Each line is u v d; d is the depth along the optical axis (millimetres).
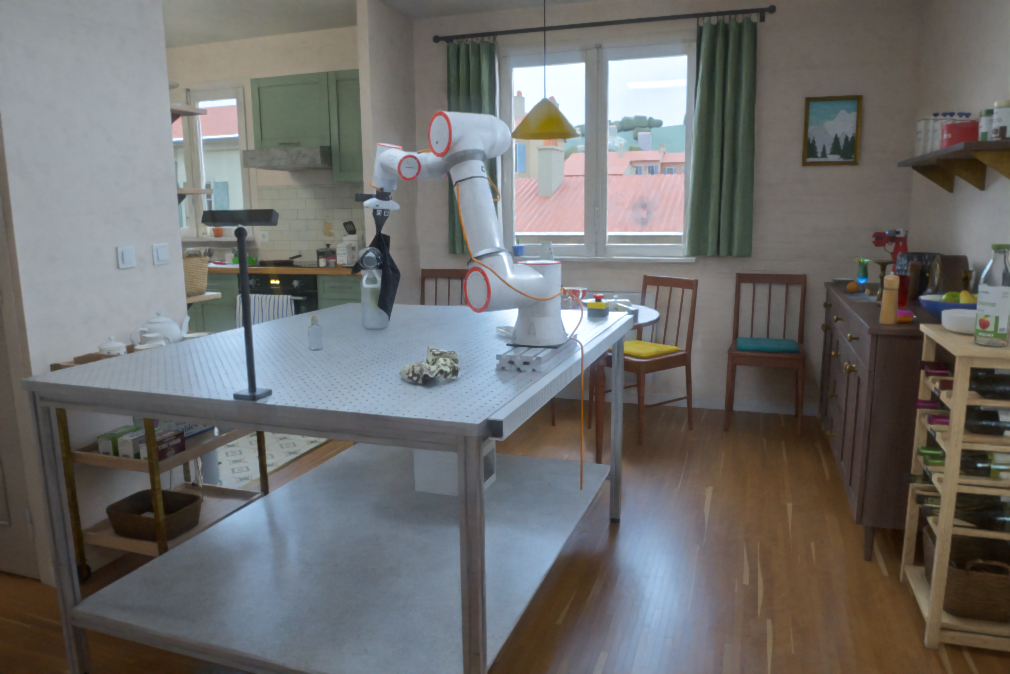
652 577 2497
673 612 2276
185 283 3094
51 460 1832
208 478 3330
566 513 2474
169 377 1793
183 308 2953
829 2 3991
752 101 4141
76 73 2419
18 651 2087
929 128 3046
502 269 1819
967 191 2969
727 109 4073
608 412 4542
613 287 4665
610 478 2908
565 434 4110
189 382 1737
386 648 1715
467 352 2063
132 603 1919
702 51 4065
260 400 1562
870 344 2439
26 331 2298
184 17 4594
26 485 2426
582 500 2583
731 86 4062
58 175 2377
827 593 2366
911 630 2143
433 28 4745
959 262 2765
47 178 2340
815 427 4166
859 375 2641
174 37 5108
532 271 1873
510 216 4789
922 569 2366
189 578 2053
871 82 3995
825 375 3753
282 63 5143
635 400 4739
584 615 2268
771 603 2315
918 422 2314
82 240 2480
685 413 4495
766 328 4407
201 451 2474
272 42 5140
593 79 4453
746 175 4196
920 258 3090
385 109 4489
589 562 2612
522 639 2145
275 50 5143
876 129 4028
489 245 1835
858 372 2668
